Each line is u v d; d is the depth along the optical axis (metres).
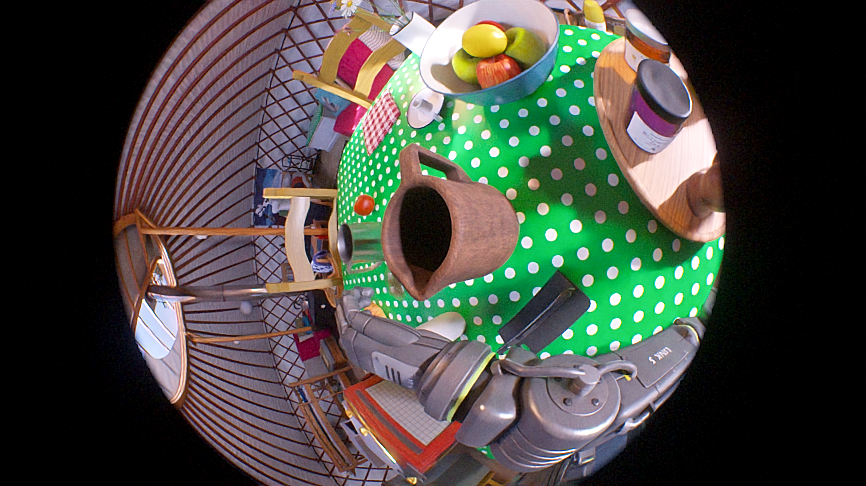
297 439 1.239
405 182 0.182
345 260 0.380
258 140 2.664
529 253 0.244
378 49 0.584
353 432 0.859
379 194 0.523
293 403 2.131
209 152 1.321
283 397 2.099
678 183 0.057
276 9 0.603
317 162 3.941
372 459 0.650
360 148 0.627
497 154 0.280
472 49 0.189
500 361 0.079
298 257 0.668
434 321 0.302
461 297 0.326
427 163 0.219
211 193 1.689
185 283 1.078
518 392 0.063
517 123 0.250
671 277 0.072
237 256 2.758
